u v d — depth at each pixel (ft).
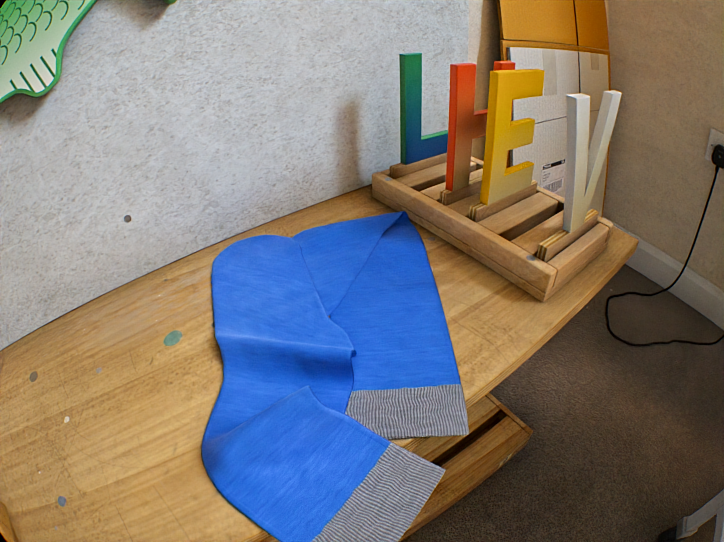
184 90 1.064
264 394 0.885
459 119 1.214
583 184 1.055
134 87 0.952
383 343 1.014
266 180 1.419
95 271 1.136
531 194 1.443
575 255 1.125
